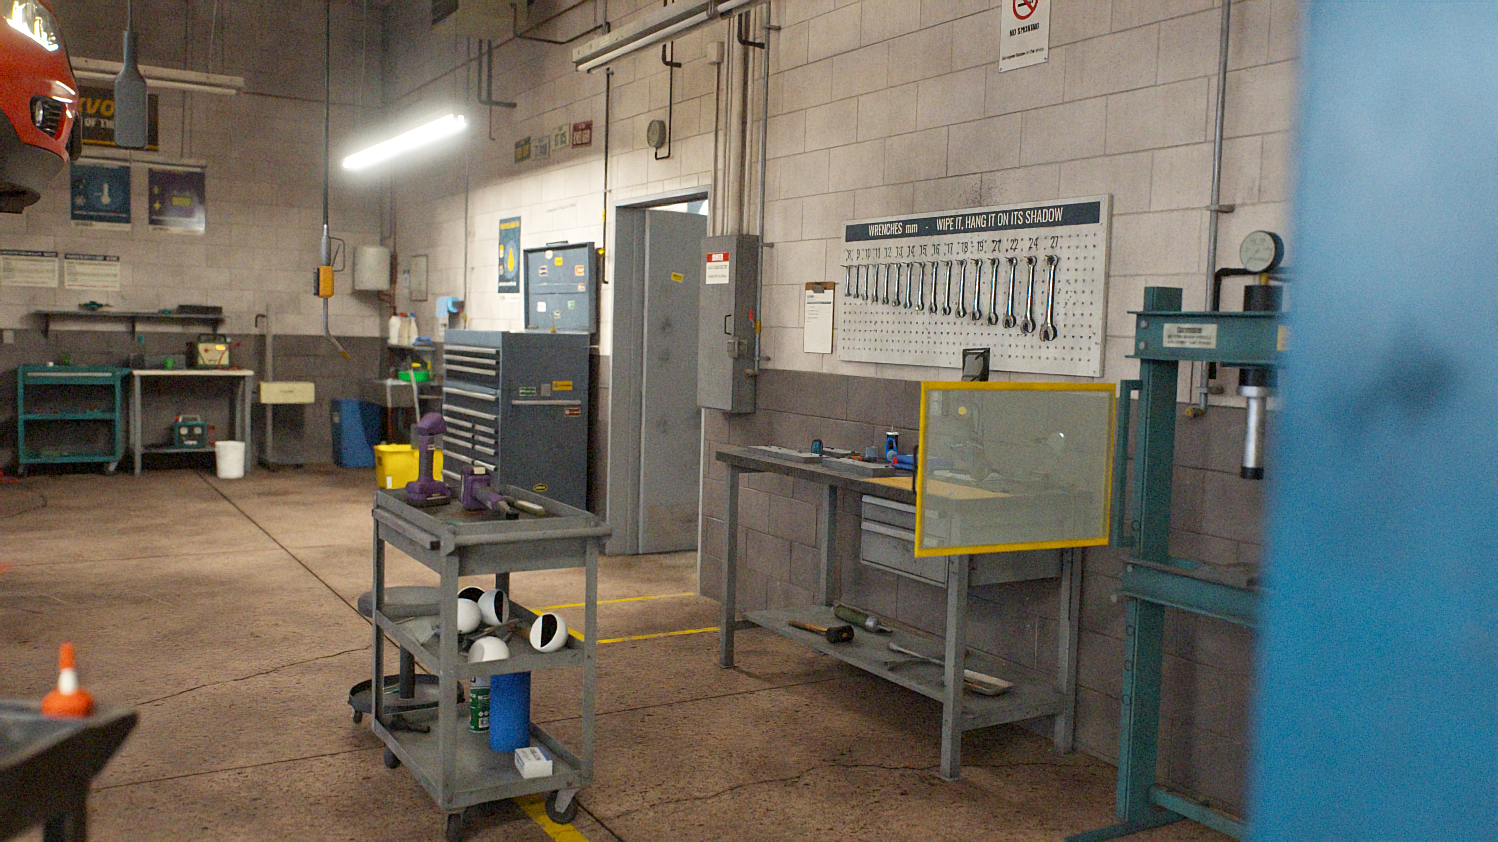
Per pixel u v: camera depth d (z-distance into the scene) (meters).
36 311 10.153
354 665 4.956
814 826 3.488
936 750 4.157
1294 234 0.687
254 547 7.388
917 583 4.924
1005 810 3.649
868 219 5.138
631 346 7.436
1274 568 0.700
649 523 7.548
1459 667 0.611
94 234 10.590
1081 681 4.177
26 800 1.428
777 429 5.804
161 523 8.121
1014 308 4.402
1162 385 3.414
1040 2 4.301
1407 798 0.635
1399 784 0.638
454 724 3.200
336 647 5.216
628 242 7.373
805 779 3.851
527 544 3.309
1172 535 3.844
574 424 7.461
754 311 5.925
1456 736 0.613
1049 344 4.256
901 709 4.598
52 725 1.555
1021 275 4.369
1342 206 0.662
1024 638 4.408
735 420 6.136
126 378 10.806
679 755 4.032
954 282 4.678
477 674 3.226
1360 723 0.656
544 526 3.291
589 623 3.379
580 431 7.487
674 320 7.540
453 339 7.950
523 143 8.576
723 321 5.964
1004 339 4.447
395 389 10.273
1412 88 0.628
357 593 6.245
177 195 10.900
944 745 3.901
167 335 10.949
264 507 8.924
